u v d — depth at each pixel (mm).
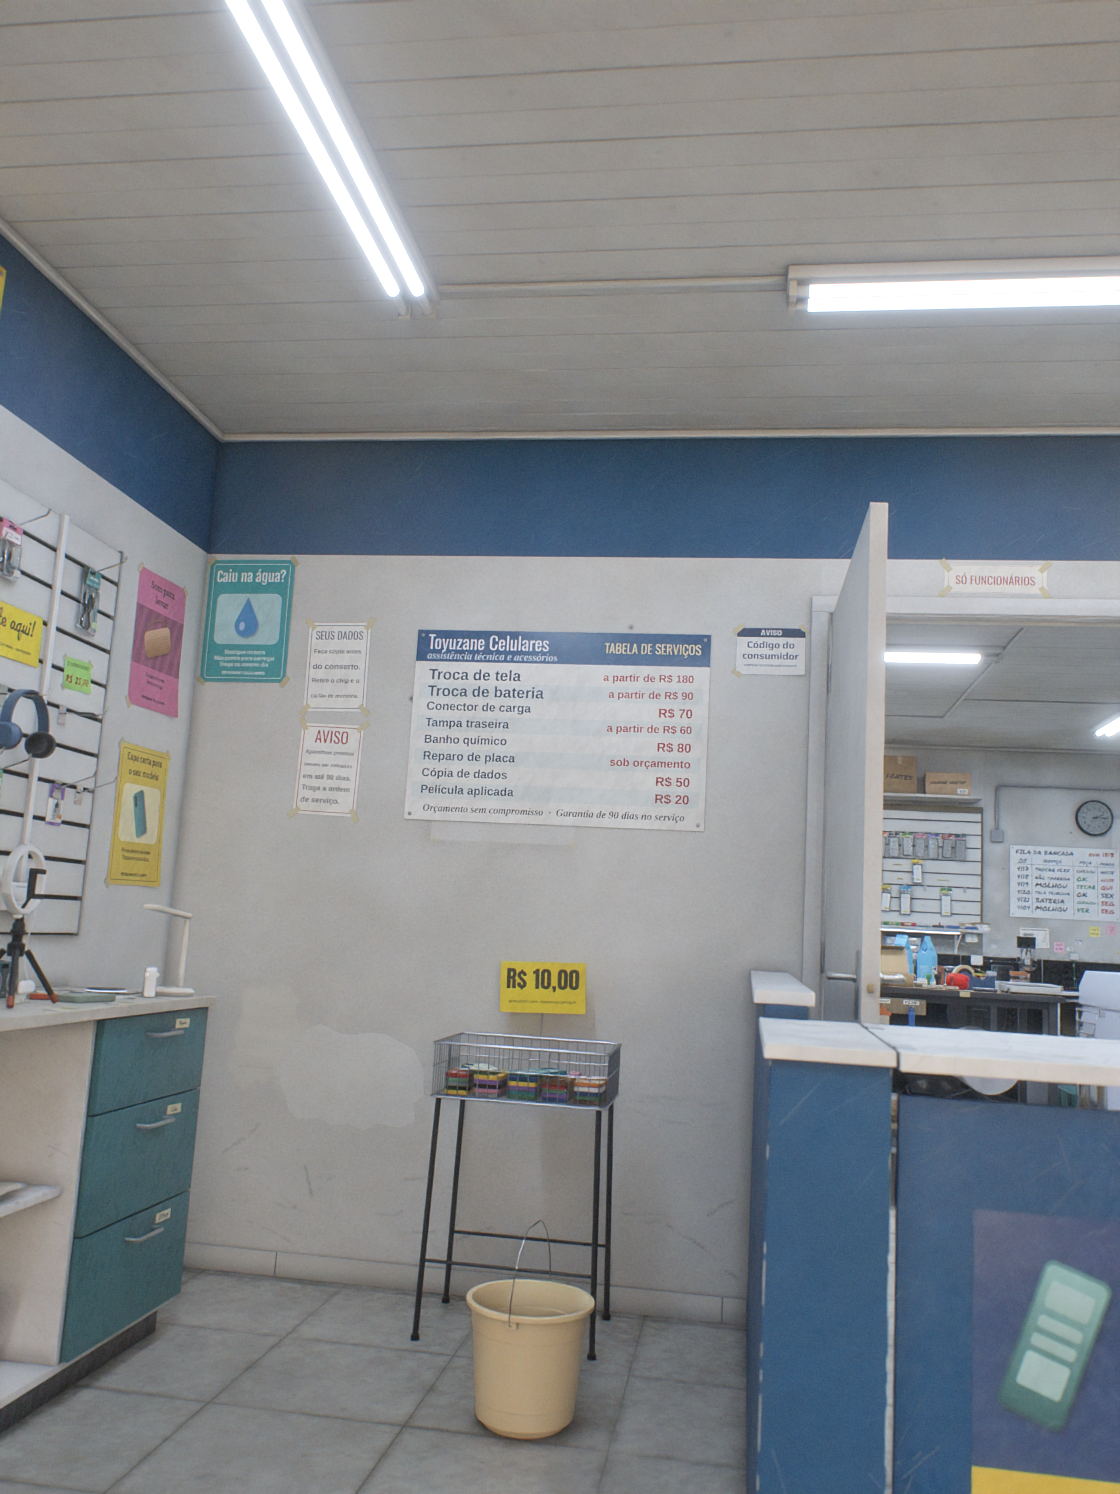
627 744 3721
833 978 2639
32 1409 2560
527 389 3608
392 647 3888
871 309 3048
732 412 3689
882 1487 1541
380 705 3863
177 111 2439
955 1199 1600
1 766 2930
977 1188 1598
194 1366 2868
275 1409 2645
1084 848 9173
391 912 3750
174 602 3808
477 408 3761
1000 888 9223
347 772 3842
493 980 3670
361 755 3845
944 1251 1592
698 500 3814
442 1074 3359
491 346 3353
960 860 9254
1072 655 6410
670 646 3750
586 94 2323
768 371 3409
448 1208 3583
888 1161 1601
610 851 3680
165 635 3759
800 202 2623
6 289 2918
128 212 2804
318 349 3428
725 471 3816
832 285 2858
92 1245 2664
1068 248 2739
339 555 3965
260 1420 2583
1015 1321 1566
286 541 4001
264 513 4029
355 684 3885
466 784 3776
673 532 3810
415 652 3873
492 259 2917
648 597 3788
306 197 2707
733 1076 3523
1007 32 2108
